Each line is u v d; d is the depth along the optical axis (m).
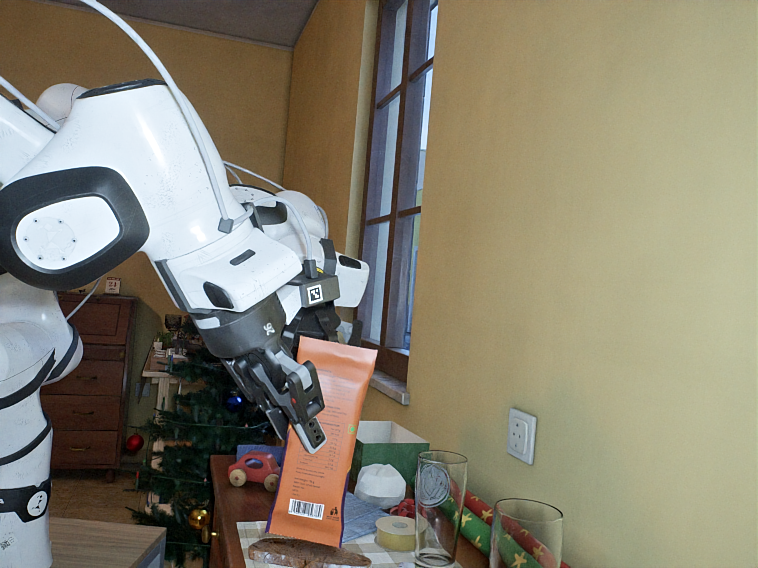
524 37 1.244
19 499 0.978
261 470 1.251
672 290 0.820
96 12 3.844
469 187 1.428
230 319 0.529
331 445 0.616
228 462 1.408
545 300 1.098
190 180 0.483
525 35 1.241
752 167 0.720
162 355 2.553
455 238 1.478
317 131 3.180
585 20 1.053
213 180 0.476
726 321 0.736
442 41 1.658
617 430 0.898
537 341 1.112
